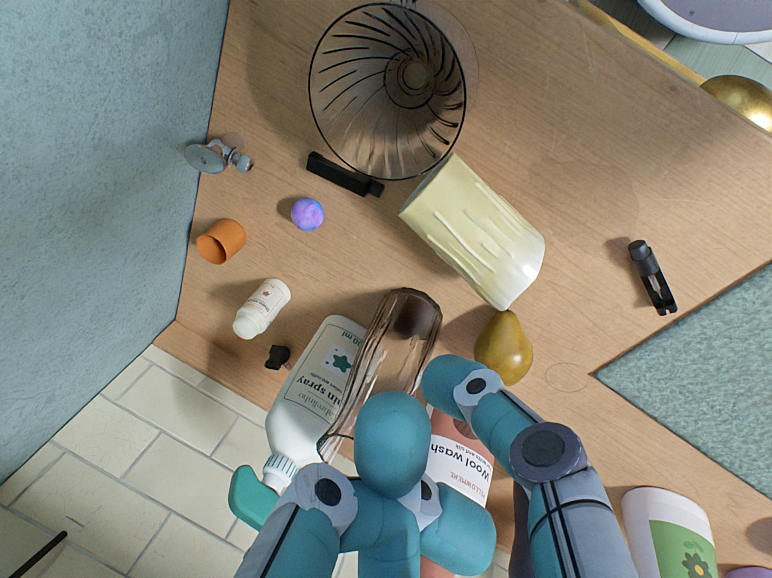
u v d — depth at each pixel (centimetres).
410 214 37.4
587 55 33.2
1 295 33.9
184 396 63.7
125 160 38.6
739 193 35.3
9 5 23.3
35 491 49.8
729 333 41.7
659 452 53.8
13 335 37.6
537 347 50.5
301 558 7.3
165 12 33.5
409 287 51.4
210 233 50.8
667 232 38.7
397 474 9.3
